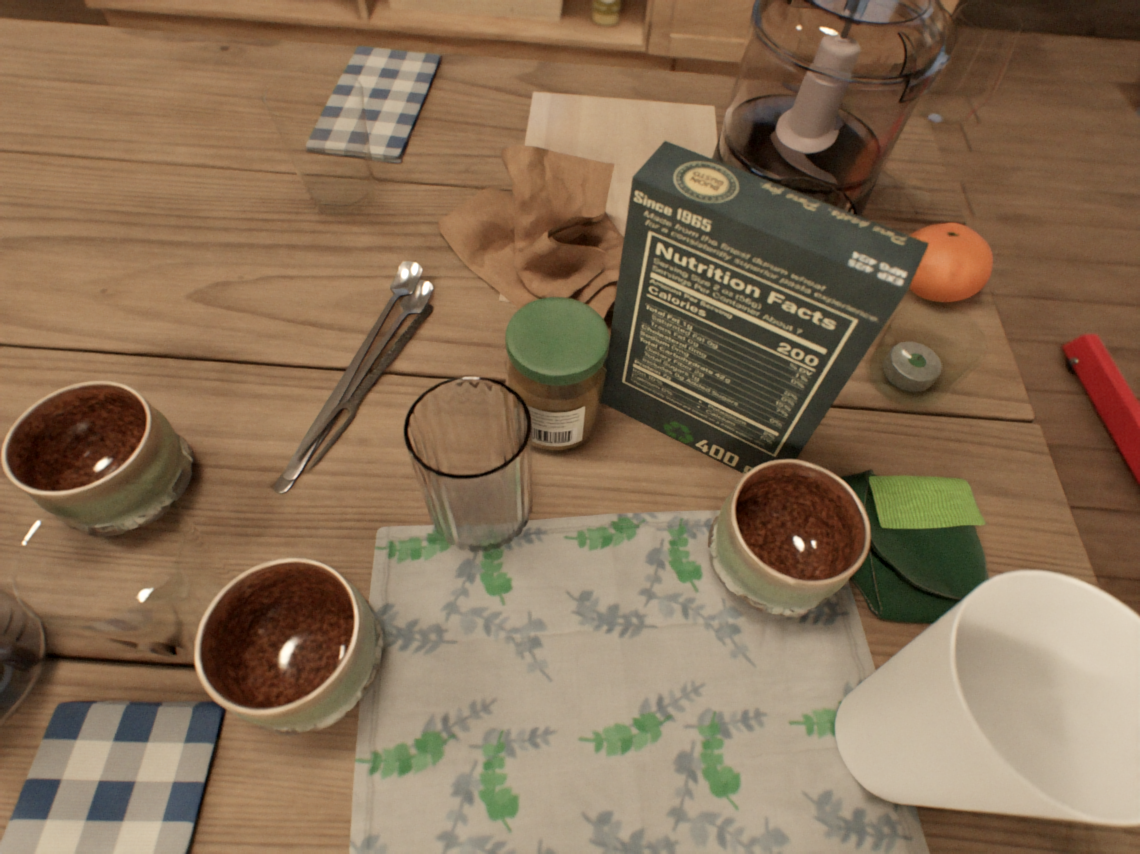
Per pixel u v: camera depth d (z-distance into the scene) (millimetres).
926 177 636
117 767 338
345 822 338
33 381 466
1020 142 1956
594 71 702
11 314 496
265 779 346
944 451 473
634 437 466
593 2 1906
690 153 329
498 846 335
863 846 343
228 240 547
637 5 2024
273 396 469
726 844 340
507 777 351
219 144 610
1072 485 1346
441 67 692
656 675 382
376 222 566
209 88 654
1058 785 279
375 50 690
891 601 406
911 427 482
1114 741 267
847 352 329
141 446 367
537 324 399
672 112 668
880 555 415
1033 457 474
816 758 363
